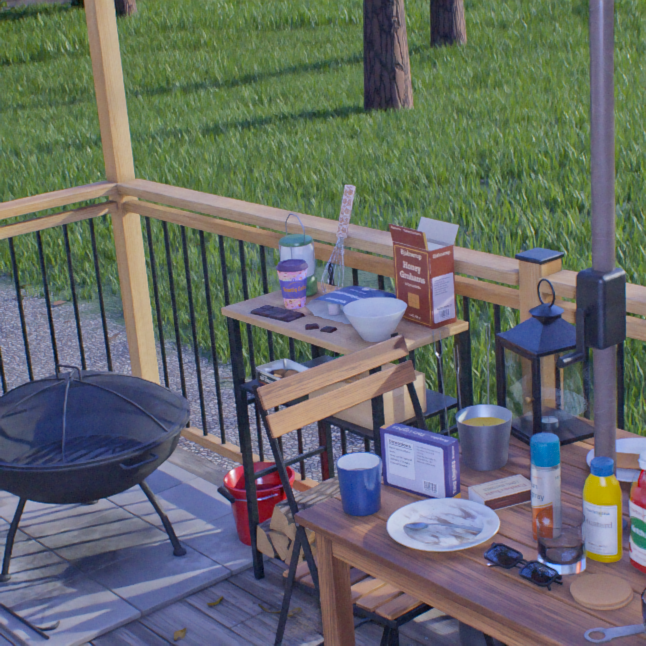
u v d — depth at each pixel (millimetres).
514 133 9528
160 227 7801
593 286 2158
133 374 4624
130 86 15719
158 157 9984
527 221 7284
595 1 2040
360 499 2414
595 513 2179
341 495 2439
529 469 2570
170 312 6299
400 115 11291
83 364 4456
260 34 19375
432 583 2187
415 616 3301
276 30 20007
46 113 14427
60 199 4235
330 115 11849
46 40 19525
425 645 3321
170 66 16761
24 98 15951
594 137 2109
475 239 6930
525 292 3044
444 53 15628
